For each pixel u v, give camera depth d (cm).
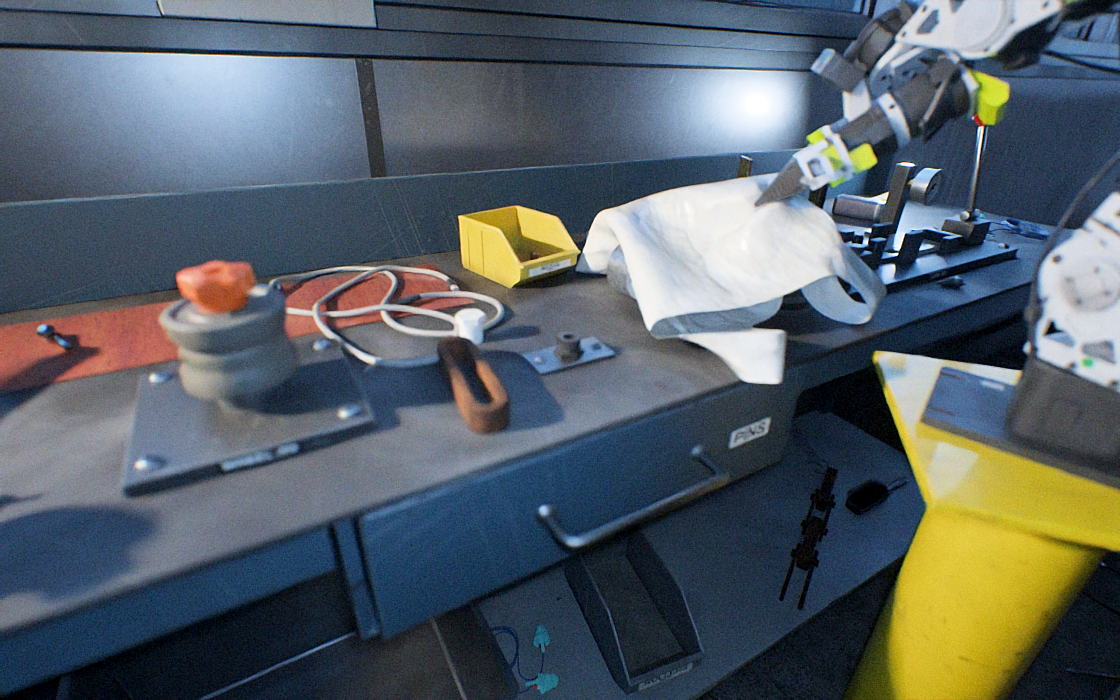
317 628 94.0
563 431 45.8
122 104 72.1
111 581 31.7
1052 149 214.8
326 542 39.9
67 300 65.6
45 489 38.1
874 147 57.9
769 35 120.6
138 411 44.6
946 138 173.9
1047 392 46.2
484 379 49.2
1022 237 105.2
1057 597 50.6
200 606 36.9
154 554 33.5
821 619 132.5
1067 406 45.6
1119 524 40.5
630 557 113.2
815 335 63.7
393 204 80.3
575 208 96.6
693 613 104.6
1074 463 45.2
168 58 72.5
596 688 91.6
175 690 84.7
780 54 125.0
